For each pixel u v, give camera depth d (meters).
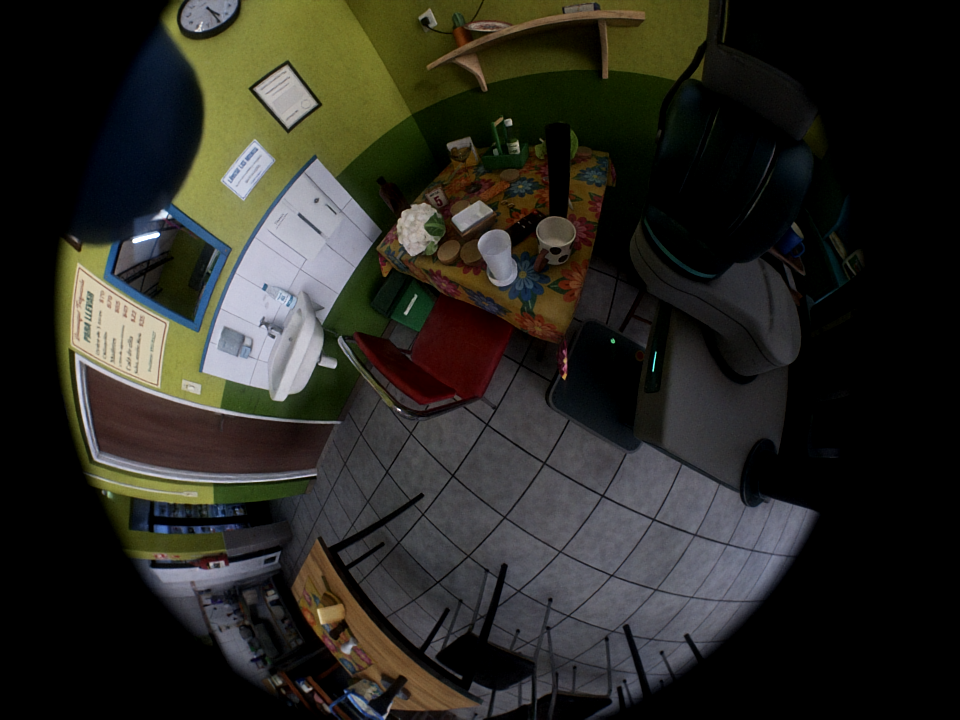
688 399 0.103
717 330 0.088
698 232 0.076
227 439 0.508
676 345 0.132
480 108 0.672
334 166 0.699
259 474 0.695
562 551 0.455
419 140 1.003
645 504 0.394
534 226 0.432
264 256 0.583
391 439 1.108
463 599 0.419
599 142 0.511
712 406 0.081
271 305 0.678
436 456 0.958
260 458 0.727
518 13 0.205
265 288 0.592
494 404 0.979
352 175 0.799
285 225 0.556
